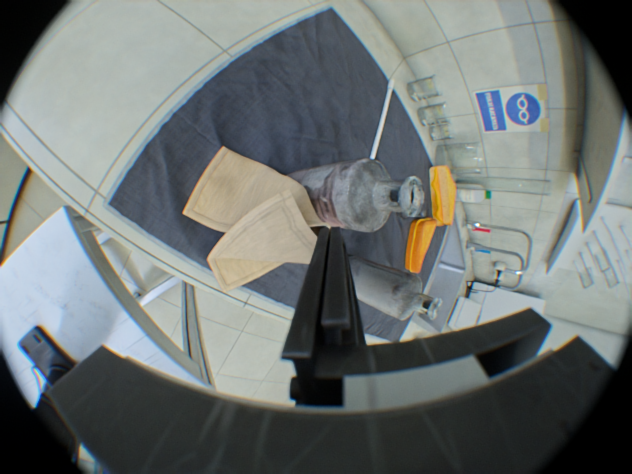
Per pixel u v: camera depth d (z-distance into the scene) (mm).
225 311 1057
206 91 157
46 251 101
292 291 253
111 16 62
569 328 611
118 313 167
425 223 386
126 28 82
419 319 547
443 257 920
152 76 121
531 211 444
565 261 427
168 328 859
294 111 217
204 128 165
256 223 110
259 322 1197
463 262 829
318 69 226
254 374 1216
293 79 208
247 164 194
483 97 305
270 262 228
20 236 291
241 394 1165
